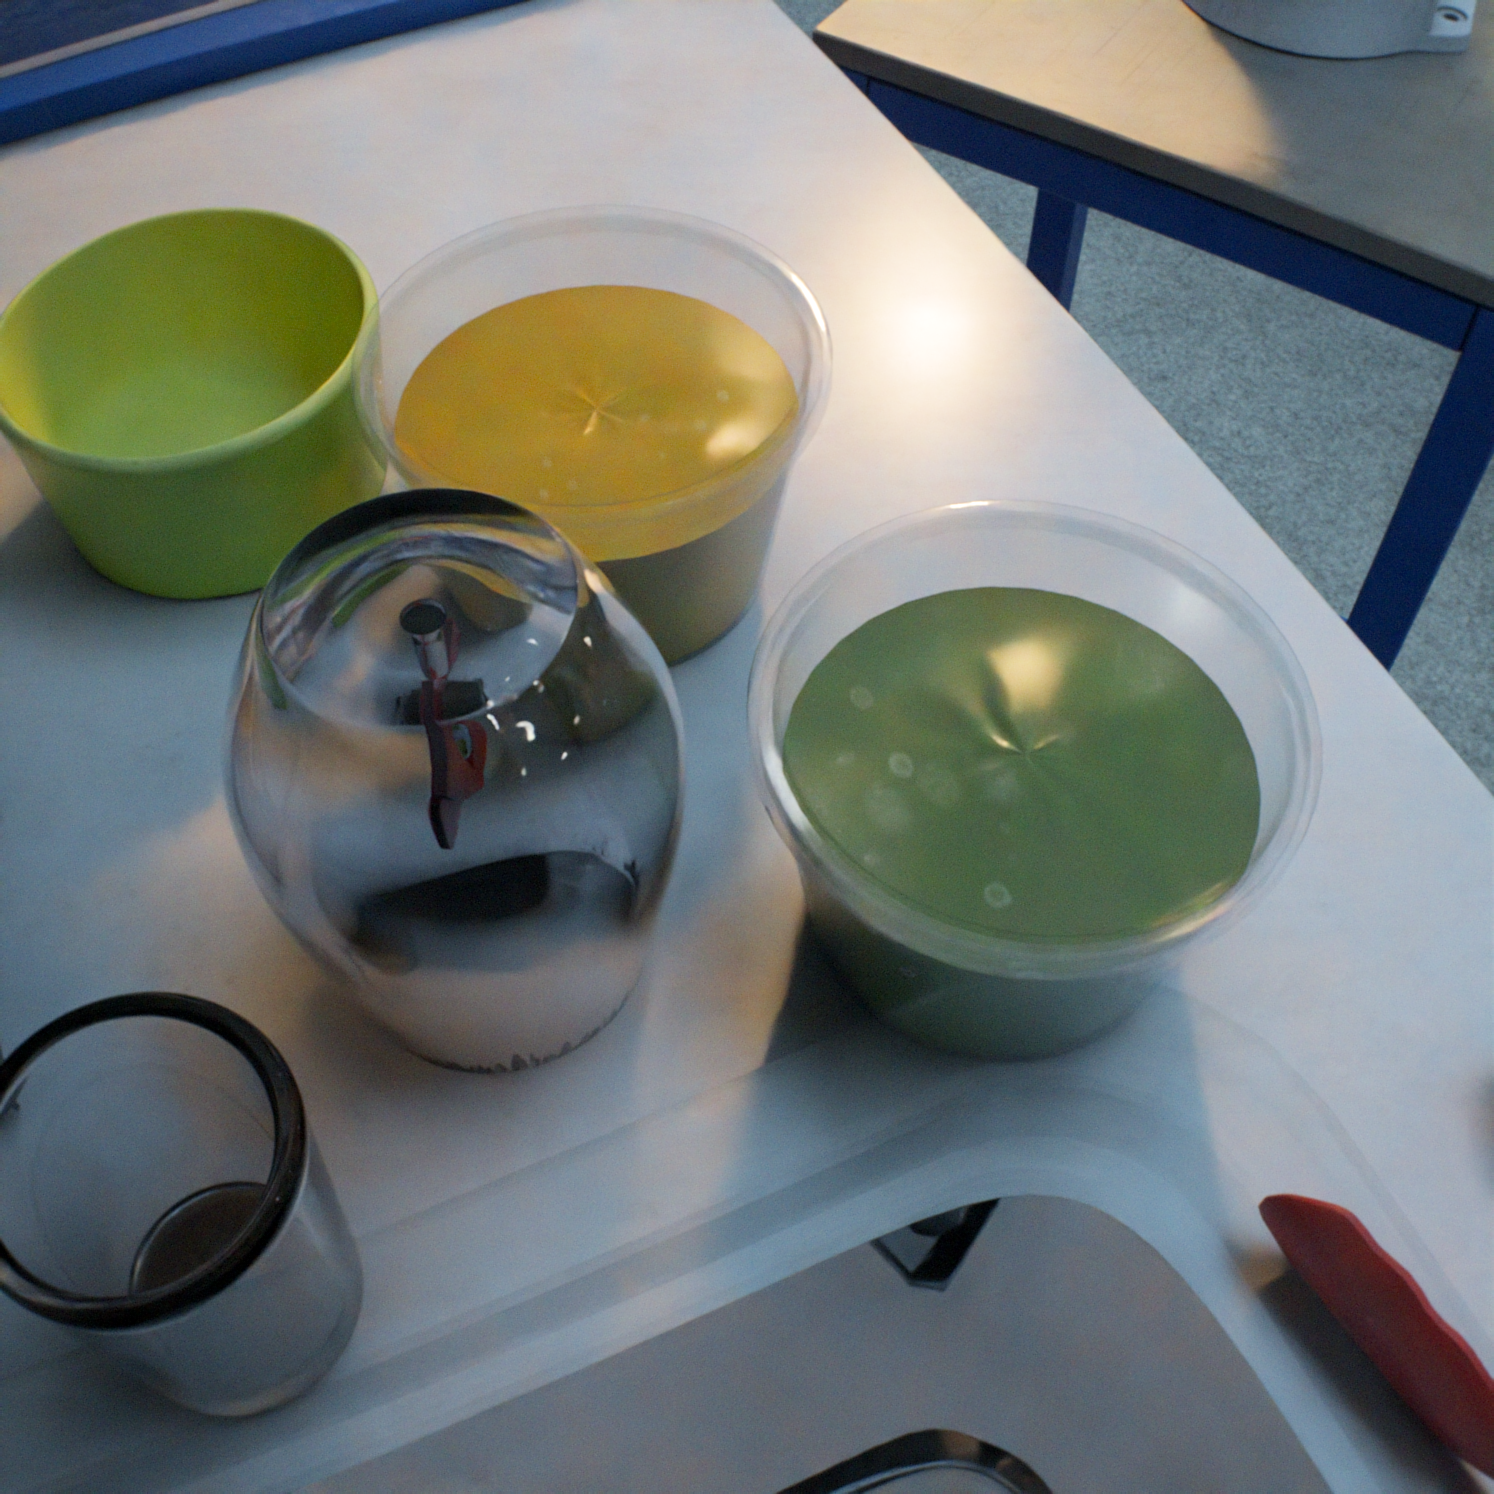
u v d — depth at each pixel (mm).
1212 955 388
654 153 578
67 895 396
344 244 455
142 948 388
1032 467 484
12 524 471
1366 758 422
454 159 577
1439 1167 355
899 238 549
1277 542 1720
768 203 561
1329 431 1823
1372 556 1709
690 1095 367
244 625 448
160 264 473
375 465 463
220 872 400
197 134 589
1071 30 809
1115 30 810
